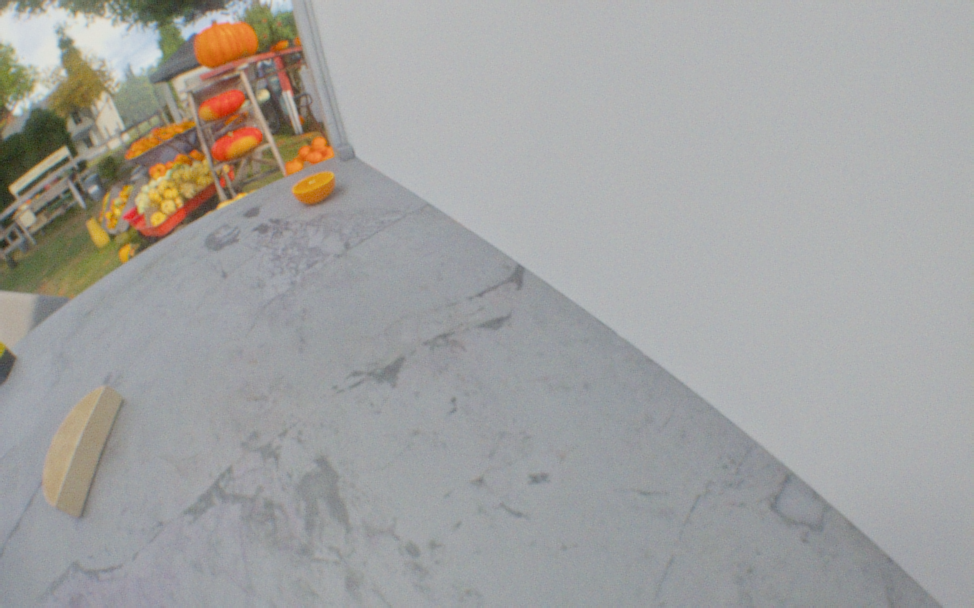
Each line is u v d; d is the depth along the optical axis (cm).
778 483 16.0
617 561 15.3
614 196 20.6
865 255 9.3
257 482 20.1
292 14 217.7
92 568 13.1
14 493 15.5
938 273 6.5
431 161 38.7
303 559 16.4
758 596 11.7
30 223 366.2
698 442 19.4
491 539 17.1
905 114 5.7
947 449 6.6
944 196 5.4
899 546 8.9
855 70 6.6
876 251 8.8
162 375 27.6
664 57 13.0
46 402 25.0
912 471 8.5
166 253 47.0
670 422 20.8
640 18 12.7
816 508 14.0
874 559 10.0
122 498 18.0
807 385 13.9
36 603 8.8
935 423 7.3
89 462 19.0
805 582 11.1
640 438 20.4
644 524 16.5
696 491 17.2
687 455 19.0
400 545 17.2
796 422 15.2
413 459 21.2
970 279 5.2
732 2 9.0
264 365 27.8
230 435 22.8
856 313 10.4
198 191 204.9
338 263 37.6
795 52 8.2
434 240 38.7
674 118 14.5
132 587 13.0
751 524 14.8
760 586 12.0
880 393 10.0
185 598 13.5
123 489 18.6
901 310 8.4
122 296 39.7
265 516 18.3
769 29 8.5
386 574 15.9
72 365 29.6
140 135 708.7
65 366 29.5
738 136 12.3
